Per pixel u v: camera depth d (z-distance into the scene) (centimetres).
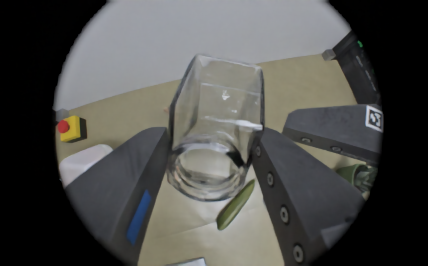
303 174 6.1
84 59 28.5
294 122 9.3
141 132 8.9
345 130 8.1
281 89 52.5
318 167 6.5
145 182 6.3
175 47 35.5
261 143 8.3
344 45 49.3
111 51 29.8
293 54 54.1
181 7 25.6
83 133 41.4
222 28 33.8
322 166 6.6
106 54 30.0
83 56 27.6
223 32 35.1
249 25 34.8
